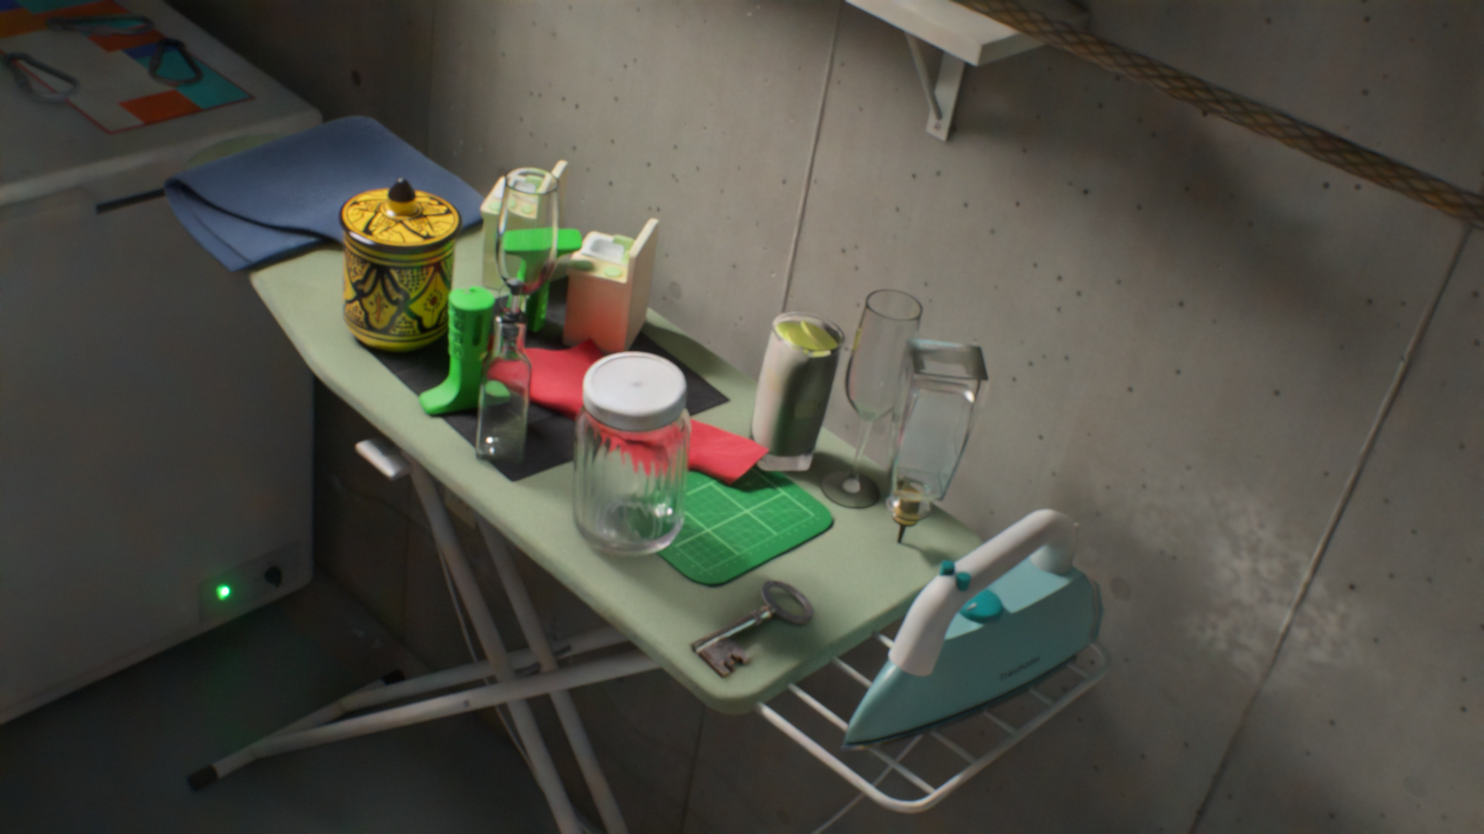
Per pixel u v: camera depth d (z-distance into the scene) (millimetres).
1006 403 1620
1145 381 1498
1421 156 1257
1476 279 1258
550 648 1981
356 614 2694
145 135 2096
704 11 1731
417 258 1658
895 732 1392
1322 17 1275
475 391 1661
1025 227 1535
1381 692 1433
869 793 1348
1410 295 1298
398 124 2187
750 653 1449
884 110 1606
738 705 1409
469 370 1643
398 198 1660
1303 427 1402
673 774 2236
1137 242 1456
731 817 2175
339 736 2183
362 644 2639
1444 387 1304
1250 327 1406
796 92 1678
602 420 1428
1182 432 1488
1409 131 1257
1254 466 1448
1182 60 1369
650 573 1513
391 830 2360
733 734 2111
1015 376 1601
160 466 2331
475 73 2036
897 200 1632
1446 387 1303
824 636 1481
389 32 2134
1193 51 1359
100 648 2423
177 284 2194
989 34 1335
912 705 1386
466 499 1581
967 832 1863
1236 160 1364
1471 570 1338
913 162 1602
